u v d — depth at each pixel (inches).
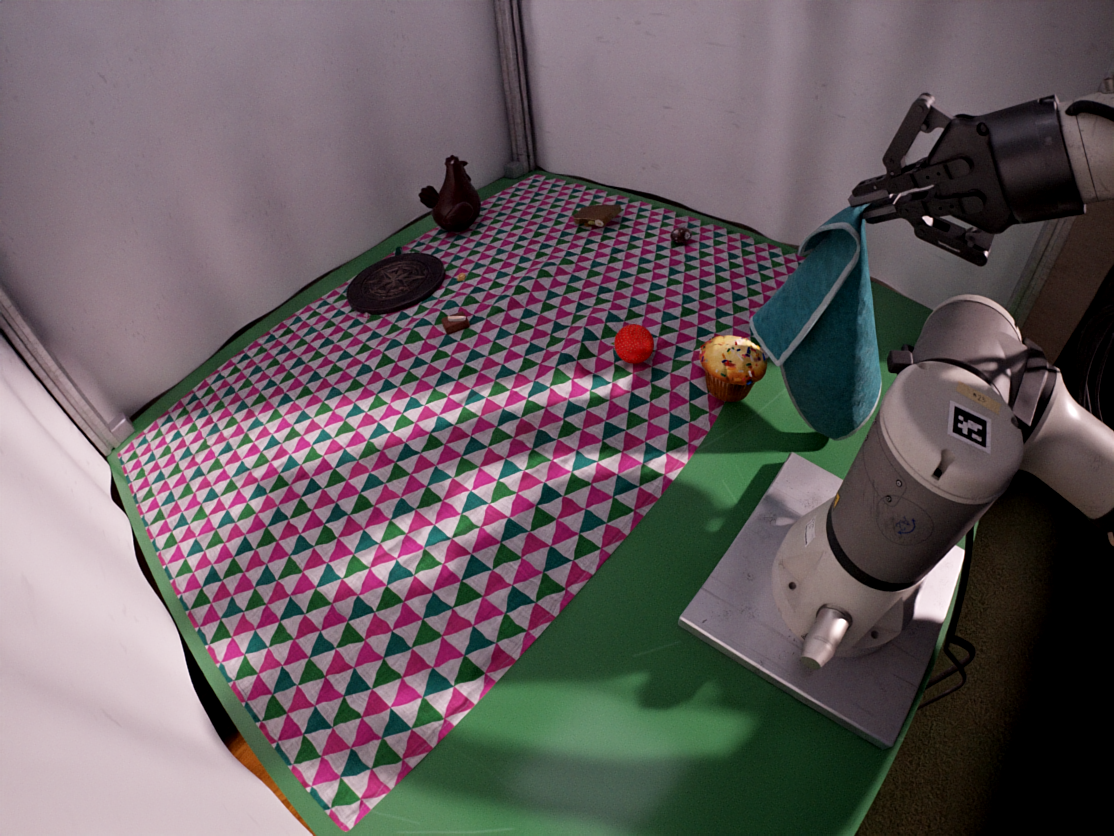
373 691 14.83
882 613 12.26
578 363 23.26
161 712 11.27
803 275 15.63
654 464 19.79
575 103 32.95
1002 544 45.29
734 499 18.56
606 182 35.99
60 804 4.76
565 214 33.18
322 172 27.17
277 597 17.03
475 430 21.50
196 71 18.13
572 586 16.90
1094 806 27.26
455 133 33.20
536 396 22.34
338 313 27.98
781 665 13.92
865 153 22.62
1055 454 10.42
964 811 29.59
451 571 17.50
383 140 29.38
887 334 23.93
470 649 15.69
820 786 11.90
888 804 31.72
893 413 9.59
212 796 9.24
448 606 16.68
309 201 27.71
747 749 12.99
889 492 10.02
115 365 22.43
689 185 32.02
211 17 17.11
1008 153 8.10
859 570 11.92
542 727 14.01
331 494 19.90
